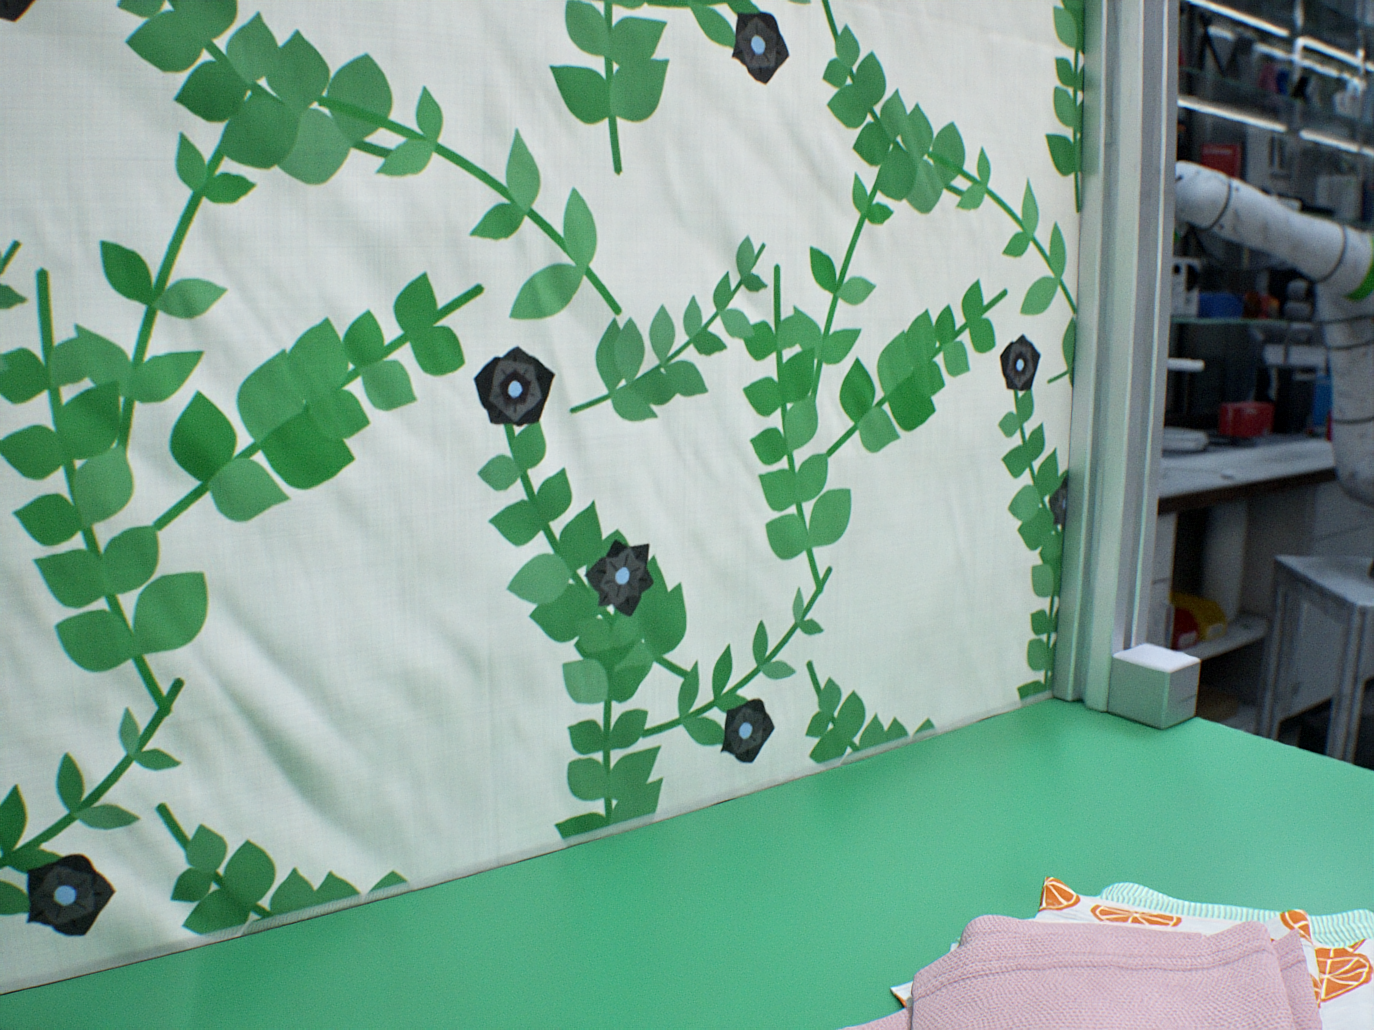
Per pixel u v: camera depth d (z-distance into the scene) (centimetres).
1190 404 355.3
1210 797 59.4
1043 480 70.8
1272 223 213.5
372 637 47.2
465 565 49.2
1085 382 70.3
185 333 41.1
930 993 40.3
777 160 55.4
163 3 38.5
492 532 49.7
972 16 61.6
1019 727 69.5
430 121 45.2
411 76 44.4
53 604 39.7
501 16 46.1
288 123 42.0
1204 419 361.3
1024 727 69.5
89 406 39.4
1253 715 302.2
